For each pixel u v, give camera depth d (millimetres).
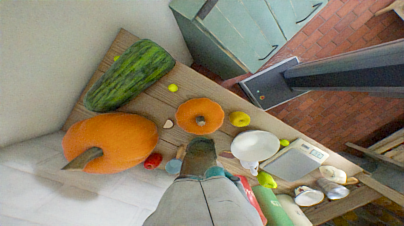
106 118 259
